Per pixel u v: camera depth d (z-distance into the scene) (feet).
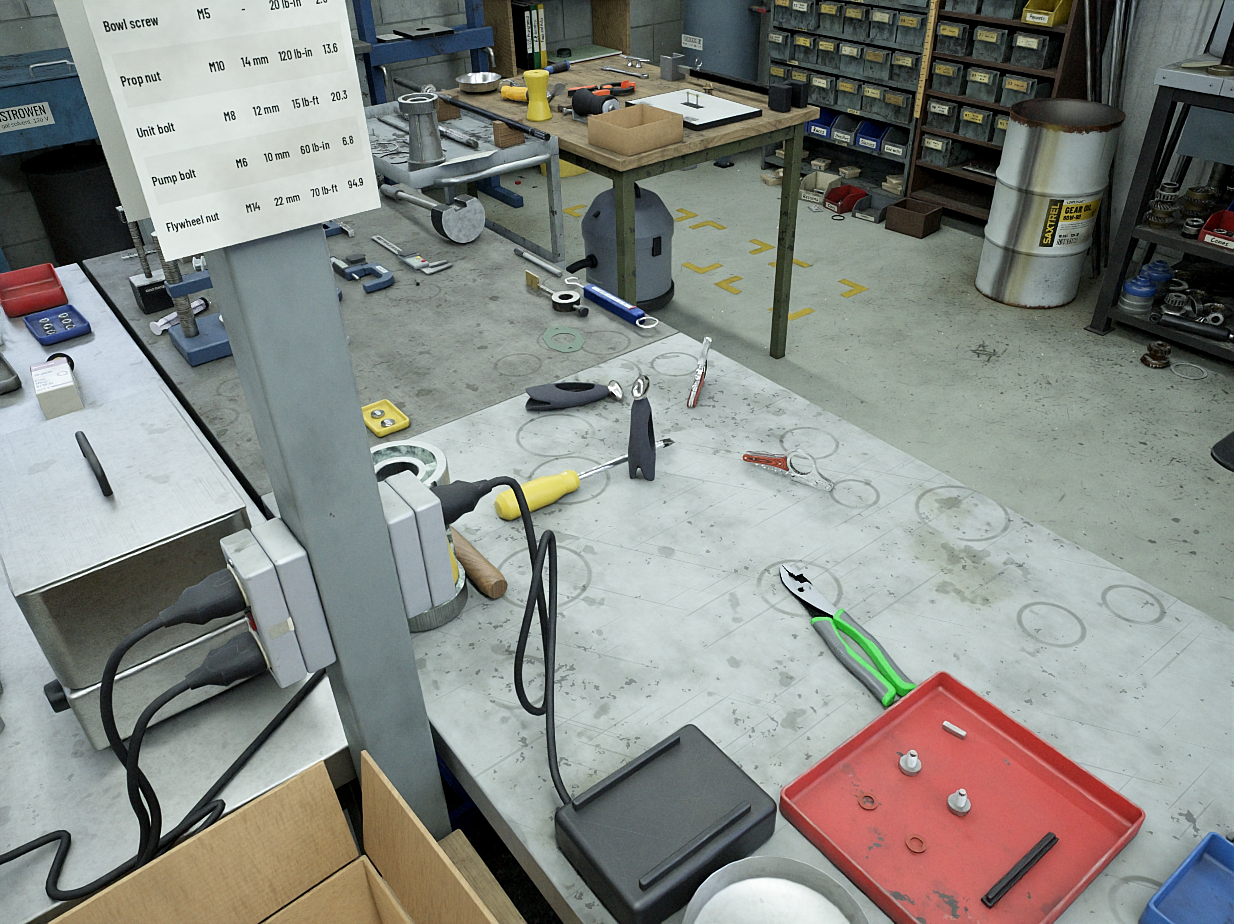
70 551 2.571
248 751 2.788
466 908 1.932
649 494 3.819
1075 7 11.256
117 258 6.076
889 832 2.524
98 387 4.679
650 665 3.055
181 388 4.647
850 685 2.962
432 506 2.341
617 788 2.502
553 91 9.381
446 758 2.902
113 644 2.653
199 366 4.831
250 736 2.863
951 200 13.794
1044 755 2.684
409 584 2.410
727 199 15.241
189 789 2.711
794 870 2.367
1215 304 10.624
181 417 3.138
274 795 2.157
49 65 10.496
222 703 2.973
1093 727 2.802
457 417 4.352
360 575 2.286
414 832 2.057
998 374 10.365
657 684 2.987
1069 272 11.435
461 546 3.437
